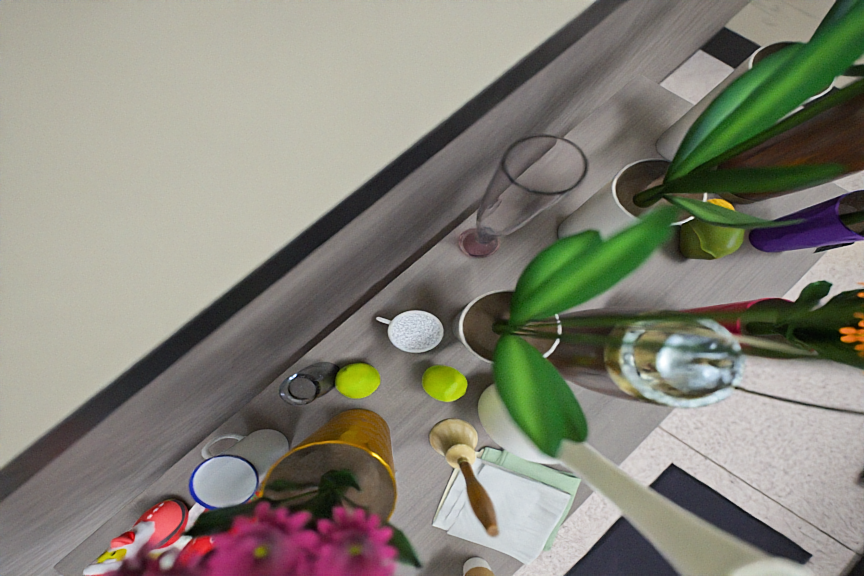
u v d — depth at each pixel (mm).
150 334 143
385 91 121
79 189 73
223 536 111
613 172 390
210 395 295
